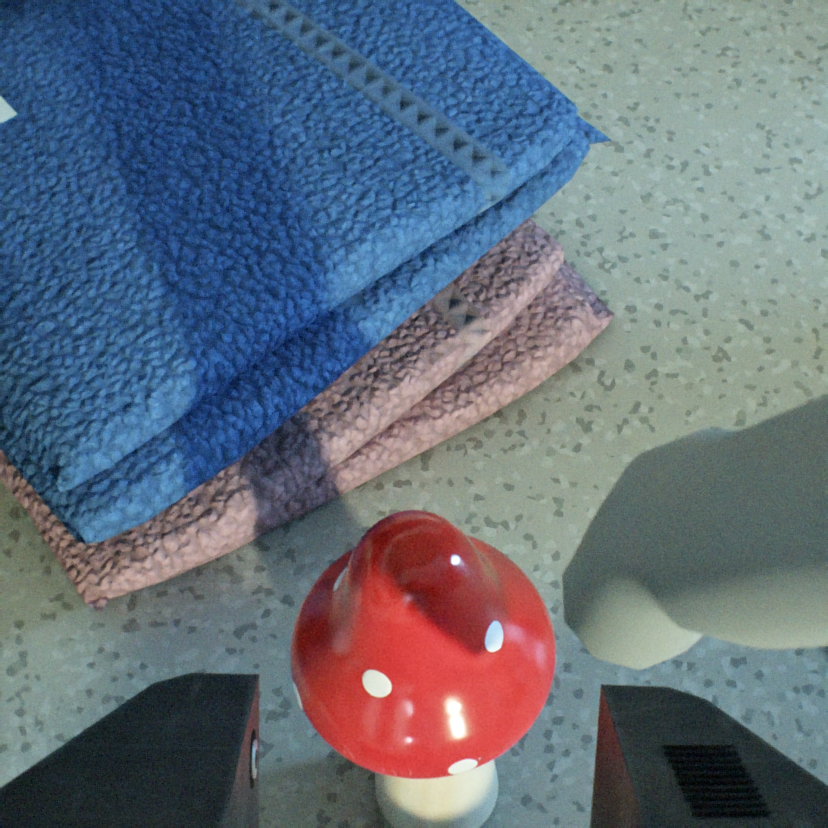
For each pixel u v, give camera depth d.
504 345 0.396
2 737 0.353
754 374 0.401
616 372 0.403
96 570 0.358
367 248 0.344
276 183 0.355
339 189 0.353
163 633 0.366
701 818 0.194
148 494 0.325
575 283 0.414
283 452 0.367
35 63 0.385
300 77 0.376
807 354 0.404
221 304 0.336
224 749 0.210
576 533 0.377
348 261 0.342
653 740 0.218
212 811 0.192
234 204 0.352
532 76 0.375
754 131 0.449
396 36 0.384
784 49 0.468
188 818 0.189
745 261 0.422
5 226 0.353
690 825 0.192
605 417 0.395
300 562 0.376
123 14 0.394
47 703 0.357
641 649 0.073
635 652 0.073
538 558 0.374
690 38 0.472
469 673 0.271
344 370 0.347
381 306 0.350
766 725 0.347
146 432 0.326
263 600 0.370
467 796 0.322
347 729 0.276
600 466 0.387
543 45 0.472
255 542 0.379
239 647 0.364
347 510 0.383
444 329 0.386
